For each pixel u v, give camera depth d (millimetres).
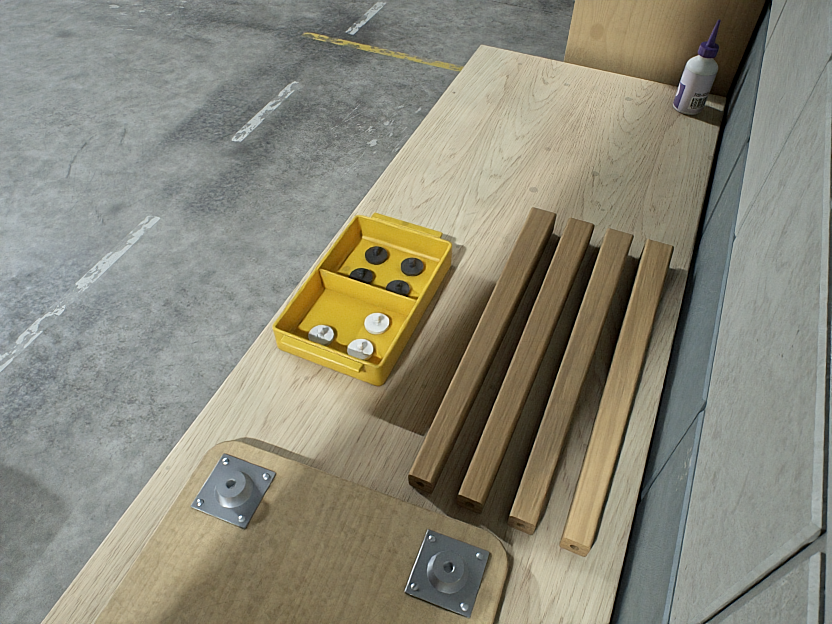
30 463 1586
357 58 2884
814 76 507
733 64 1087
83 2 3249
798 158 472
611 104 1088
